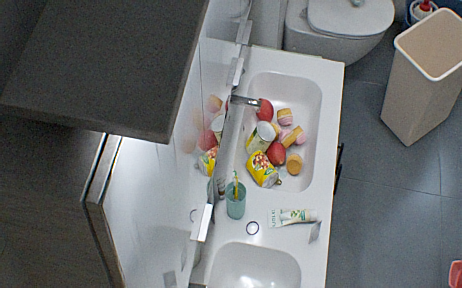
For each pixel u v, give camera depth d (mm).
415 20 3176
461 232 2761
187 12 693
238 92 2091
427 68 3126
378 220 2795
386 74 3299
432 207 2834
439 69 3057
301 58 2181
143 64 648
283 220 1799
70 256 722
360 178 2924
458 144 3037
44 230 683
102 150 661
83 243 686
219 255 1774
